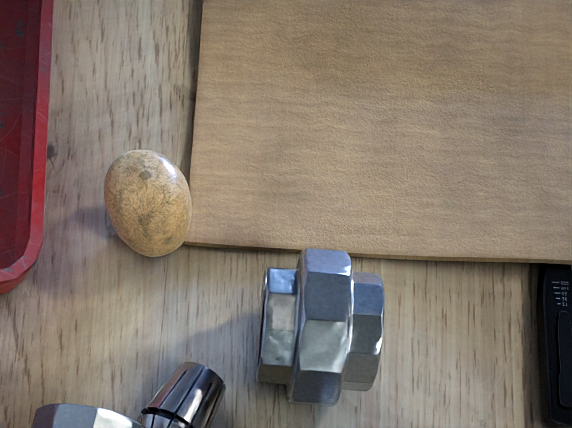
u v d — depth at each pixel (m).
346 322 0.515
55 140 0.621
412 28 0.637
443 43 0.635
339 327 0.515
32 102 0.619
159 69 0.636
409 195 0.607
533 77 0.631
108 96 0.630
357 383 0.540
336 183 0.610
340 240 0.599
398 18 0.638
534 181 0.607
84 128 0.623
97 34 0.642
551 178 0.607
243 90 0.627
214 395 0.552
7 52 0.634
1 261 0.595
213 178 0.610
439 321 0.590
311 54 0.633
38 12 0.637
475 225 0.599
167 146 0.621
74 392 0.576
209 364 0.581
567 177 0.608
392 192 0.608
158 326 0.588
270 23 0.637
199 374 0.555
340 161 0.614
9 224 0.601
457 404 0.576
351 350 0.526
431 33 0.636
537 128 0.620
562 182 0.607
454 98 0.627
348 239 0.599
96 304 0.591
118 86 0.632
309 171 0.612
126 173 0.561
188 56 0.639
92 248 0.601
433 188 0.608
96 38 0.641
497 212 0.601
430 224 0.601
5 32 0.638
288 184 0.609
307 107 0.624
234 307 0.591
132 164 0.562
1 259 0.595
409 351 0.585
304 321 0.515
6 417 0.571
